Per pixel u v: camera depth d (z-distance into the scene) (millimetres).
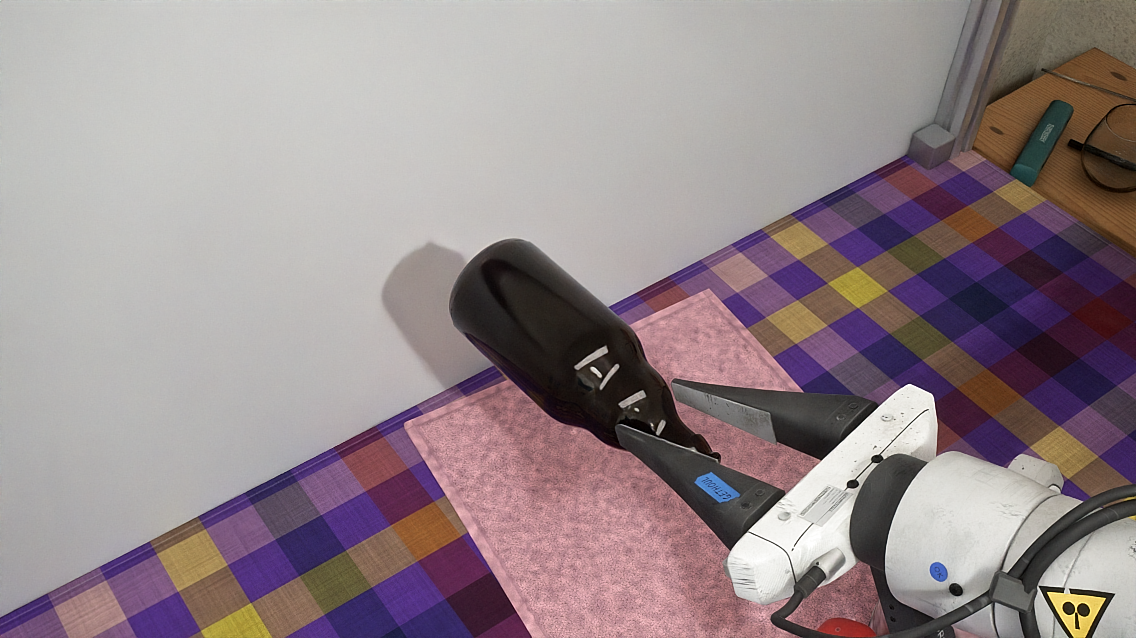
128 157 833
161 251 900
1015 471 586
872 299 1330
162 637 1025
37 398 914
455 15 932
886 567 538
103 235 860
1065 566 481
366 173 977
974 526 509
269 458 1122
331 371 1100
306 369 1078
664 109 1160
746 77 1209
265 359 1038
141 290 911
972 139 1504
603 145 1138
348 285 1044
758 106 1252
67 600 1048
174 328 954
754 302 1322
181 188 876
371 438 1179
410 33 916
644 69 1106
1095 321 1314
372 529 1106
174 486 1067
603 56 1062
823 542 555
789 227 1410
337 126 928
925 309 1321
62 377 916
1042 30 1901
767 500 585
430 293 1117
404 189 1014
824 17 1227
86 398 943
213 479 1093
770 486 594
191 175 874
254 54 844
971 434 1200
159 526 1087
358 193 985
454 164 1032
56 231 834
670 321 1294
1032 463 585
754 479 602
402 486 1140
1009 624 499
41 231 827
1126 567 467
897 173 1484
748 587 562
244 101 863
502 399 1213
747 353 1264
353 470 1152
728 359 1258
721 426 1195
